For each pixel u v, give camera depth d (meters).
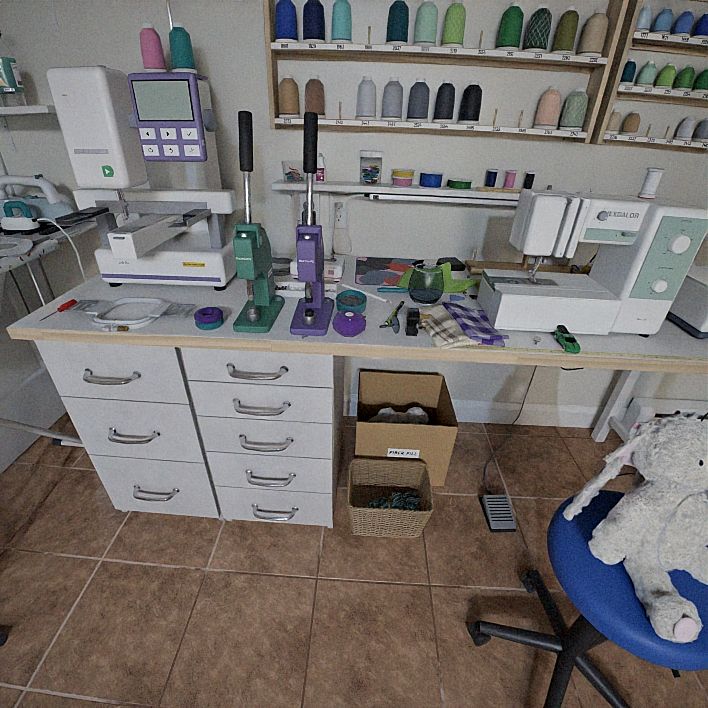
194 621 0.982
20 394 1.423
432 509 1.118
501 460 1.510
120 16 1.001
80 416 0.999
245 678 0.880
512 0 0.945
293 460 1.042
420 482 1.293
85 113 0.664
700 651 0.525
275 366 0.877
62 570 1.077
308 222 0.741
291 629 0.976
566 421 1.674
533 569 1.129
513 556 1.164
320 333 0.801
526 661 0.921
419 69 1.040
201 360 0.879
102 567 1.092
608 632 0.576
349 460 1.491
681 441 0.542
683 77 0.968
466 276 1.157
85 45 1.039
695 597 0.591
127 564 1.105
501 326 0.841
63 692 0.831
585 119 1.042
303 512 1.165
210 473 1.121
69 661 0.885
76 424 1.016
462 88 1.059
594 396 1.610
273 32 0.984
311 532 1.221
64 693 0.830
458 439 1.607
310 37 0.958
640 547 0.592
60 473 1.382
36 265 1.402
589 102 1.023
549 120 1.027
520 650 0.943
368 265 1.212
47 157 1.207
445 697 0.858
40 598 1.006
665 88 0.979
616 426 1.491
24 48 1.045
